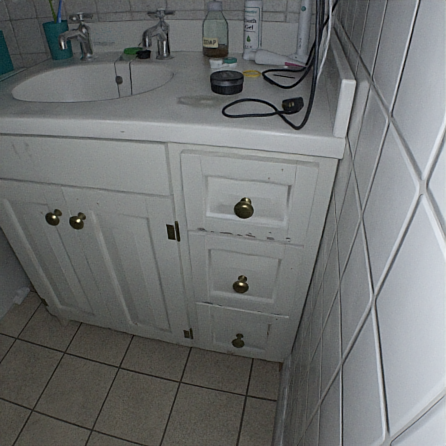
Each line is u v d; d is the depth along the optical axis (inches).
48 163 25.15
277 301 29.67
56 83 33.14
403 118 9.16
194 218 25.50
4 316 46.77
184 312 33.87
